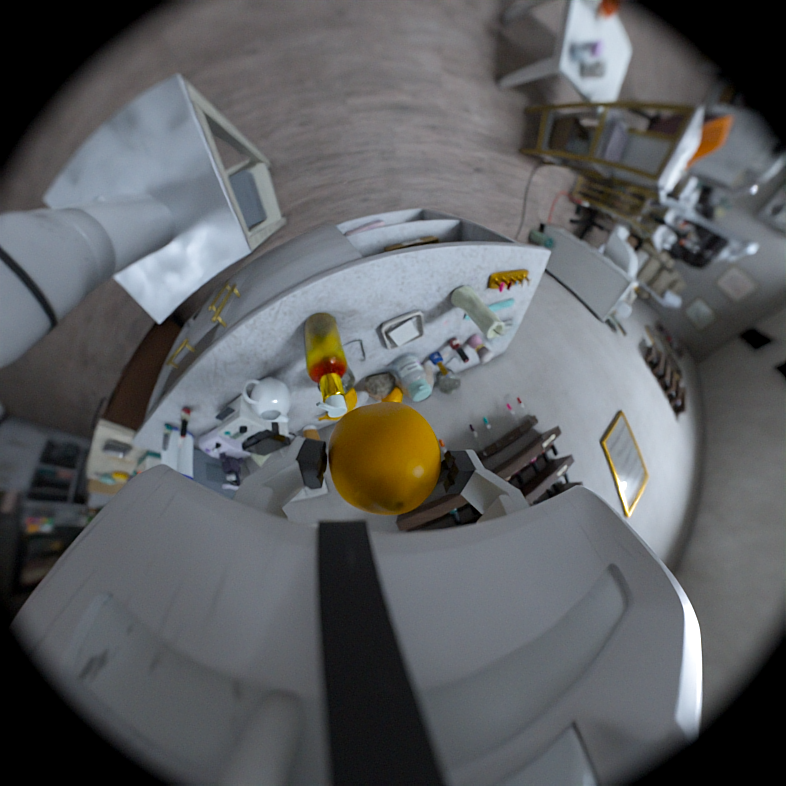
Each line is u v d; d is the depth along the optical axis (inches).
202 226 3.65
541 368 24.57
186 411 8.55
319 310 9.77
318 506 19.18
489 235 15.37
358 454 2.64
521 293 14.69
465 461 3.09
